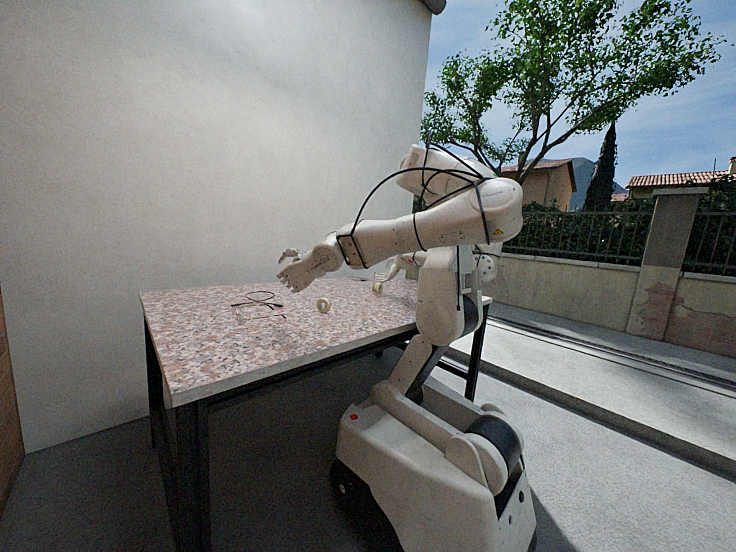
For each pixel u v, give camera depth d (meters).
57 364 1.085
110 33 1.033
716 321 2.931
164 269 1.287
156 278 1.271
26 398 1.039
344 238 0.566
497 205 0.439
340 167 1.906
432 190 0.611
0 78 0.876
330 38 1.684
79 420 1.160
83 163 1.044
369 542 0.802
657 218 3.197
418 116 2.403
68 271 1.064
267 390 0.604
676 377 2.052
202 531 0.550
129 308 1.219
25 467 1.006
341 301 1.179
